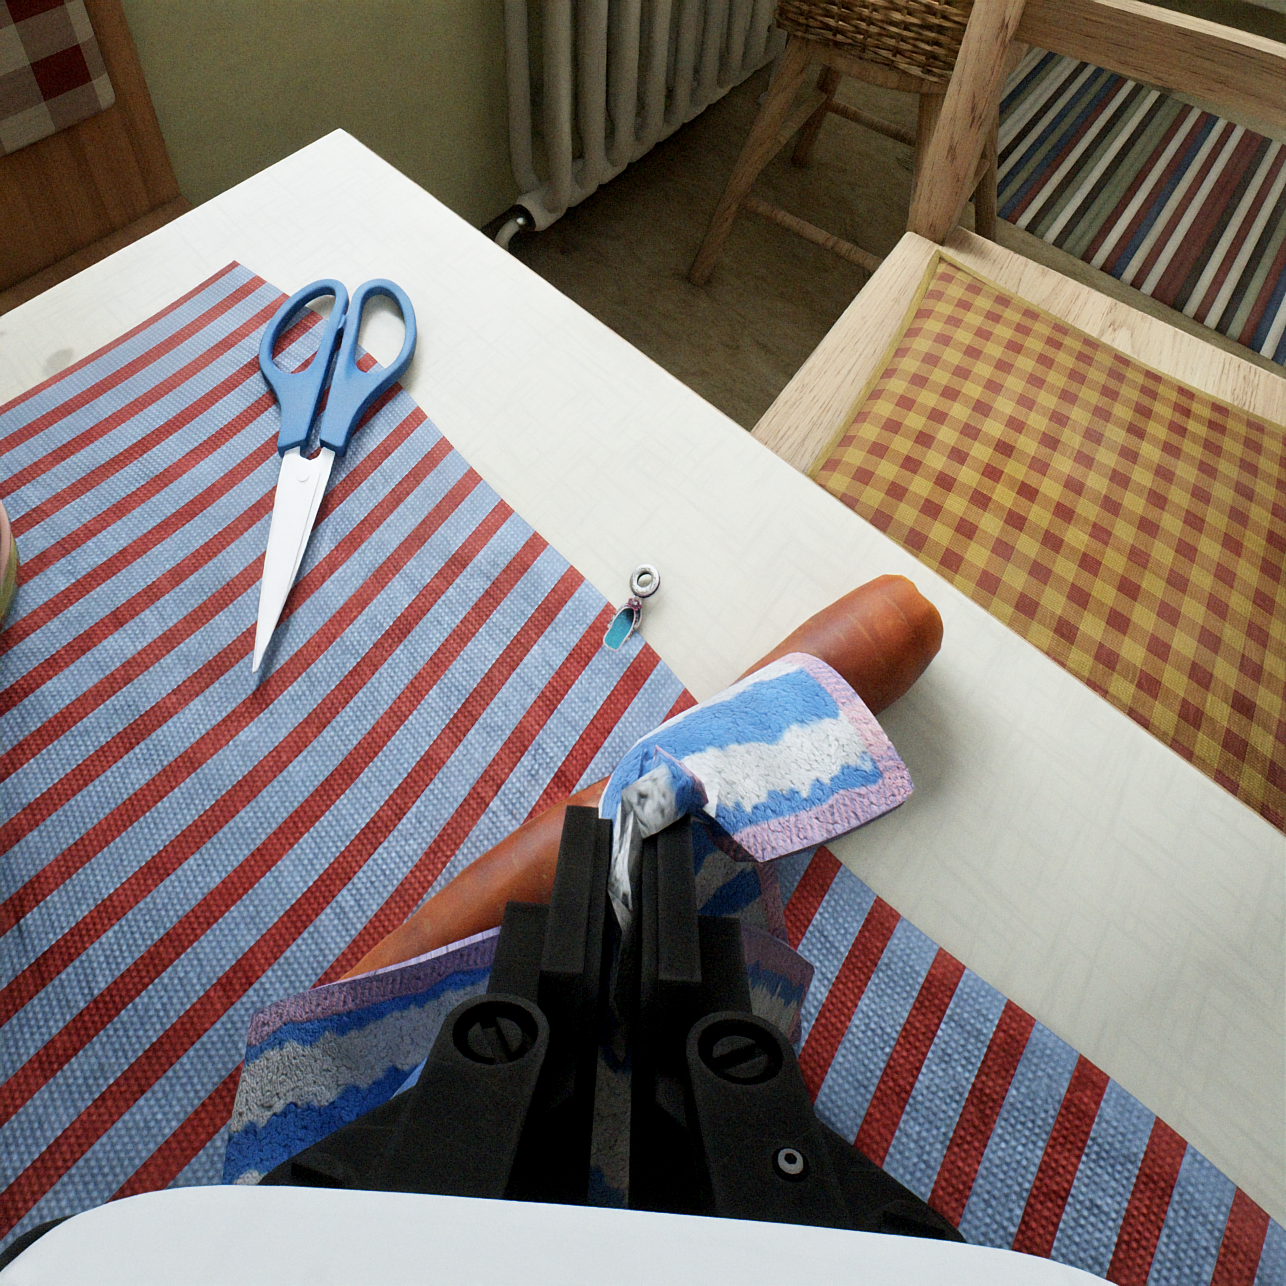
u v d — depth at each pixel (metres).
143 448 0.335
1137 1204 0.206
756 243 1.452
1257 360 1.316
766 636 0.295
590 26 1.144
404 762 0.265
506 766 0.265
